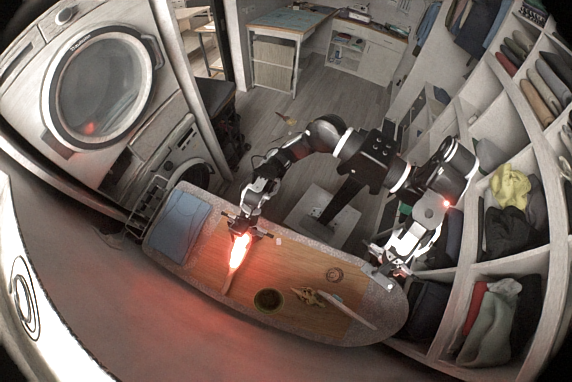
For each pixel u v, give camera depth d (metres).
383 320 0.593
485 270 0.401
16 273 0.101
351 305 0.623
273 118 2.107
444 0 0.690
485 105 0.748
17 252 0.119
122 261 0.495
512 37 0.284
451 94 1.450
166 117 0.809
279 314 0.611
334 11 1.818
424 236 0.308
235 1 1.184
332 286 0.654
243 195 0.553
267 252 0.701
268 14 1.623
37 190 0.334
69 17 0.149
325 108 2.198
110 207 0.690
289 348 0.494
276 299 0.629
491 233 0.385
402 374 0.389
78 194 0.456
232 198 1.731
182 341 0.286
